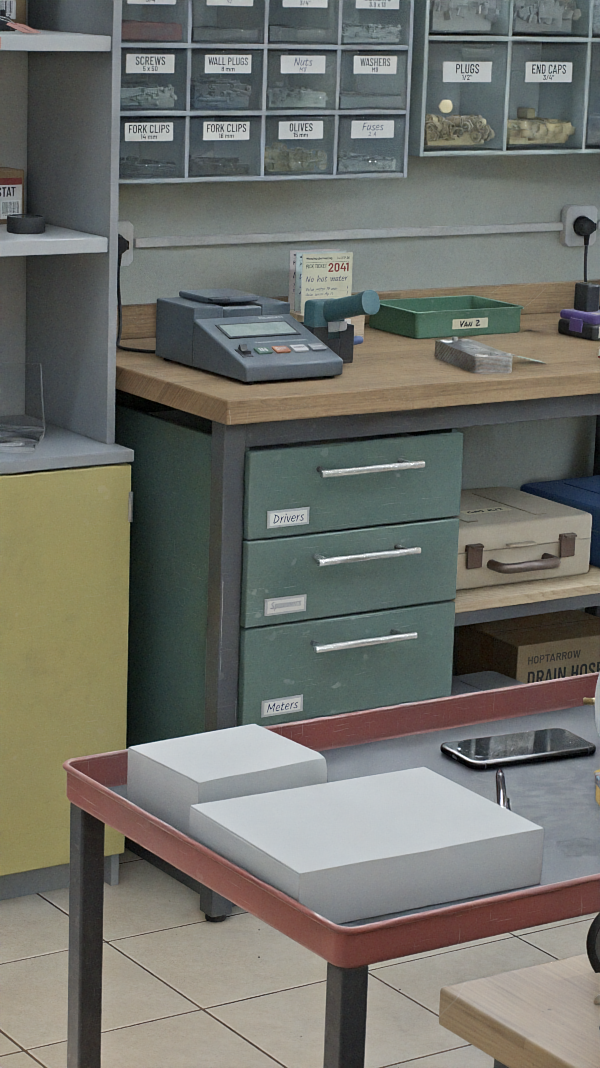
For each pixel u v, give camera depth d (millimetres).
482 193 4839
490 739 2460
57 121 4155
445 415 4160
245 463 3960
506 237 4894
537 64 4660
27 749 4090
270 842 2037
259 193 4561
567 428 5081
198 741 2275
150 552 4243
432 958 4002
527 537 4400
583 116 4749
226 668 4018
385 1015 3781
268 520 3989
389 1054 3647
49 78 4163
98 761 2304
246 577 3992
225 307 4166
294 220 4615
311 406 3966
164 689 4249
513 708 2570
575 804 2307
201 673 4139
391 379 4120
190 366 4181
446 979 3922
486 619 4309
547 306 4956
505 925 2002
